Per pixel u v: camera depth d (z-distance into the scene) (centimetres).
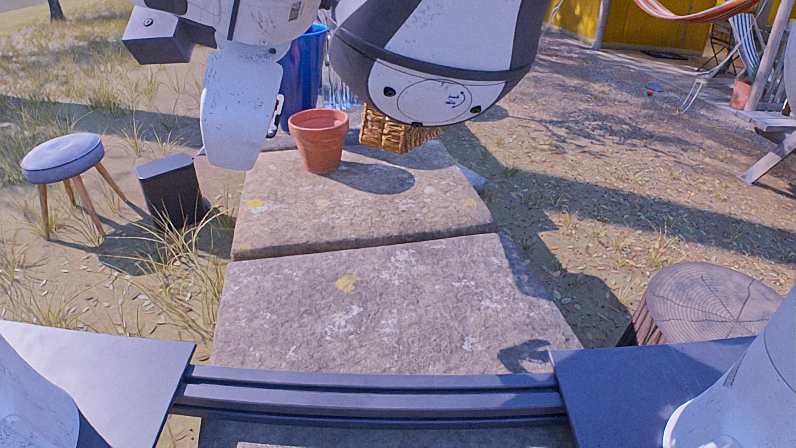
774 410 21.7
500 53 17.0
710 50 719.6
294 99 92.7
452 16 15.2
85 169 170.3
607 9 547.5
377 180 81.0
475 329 50.3
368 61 17.7
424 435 38.8
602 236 188.8
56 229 185.8
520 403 37.2
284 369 44.9
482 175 237.0
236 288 55.5
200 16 25.3
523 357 46.7
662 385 37.2
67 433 30.1
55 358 38.2
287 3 24.2
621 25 584.5
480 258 61.6
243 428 38.7
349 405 37.1
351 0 16.9
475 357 46.8
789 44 16.5
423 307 53.3
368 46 17.0
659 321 85.5
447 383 39.2
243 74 29.4
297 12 25.5
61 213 192.2
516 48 17.1
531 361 46.2
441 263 60.6
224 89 28.6
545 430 38.9
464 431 39.1
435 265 60.2
